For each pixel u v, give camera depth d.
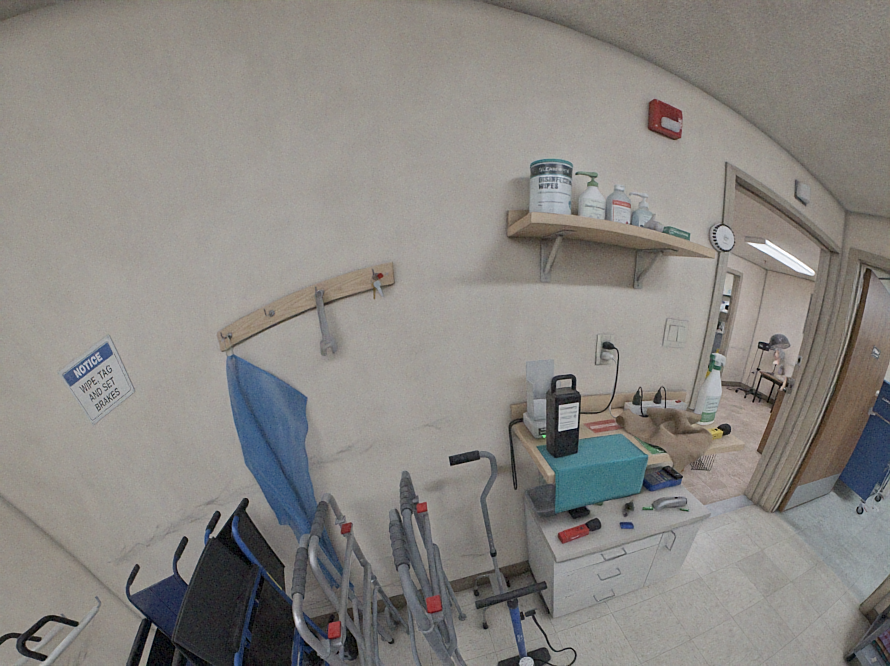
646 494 1.349
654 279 0.837
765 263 2.710
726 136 0.347
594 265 0.754
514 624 1.049
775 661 1.314
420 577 0.793
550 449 0.861
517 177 0.466
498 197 0.505
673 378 1.177
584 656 1.367
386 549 1.225
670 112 0.276
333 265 0.470
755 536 1.975
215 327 0.361
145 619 0.422
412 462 1.018
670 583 1.676
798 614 1.509
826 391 1.416
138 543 0.485
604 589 1.415
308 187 0.240
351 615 1.394
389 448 0.945
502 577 1.469
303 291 0.468
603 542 1.130
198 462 0.570
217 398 0.505
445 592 0.985
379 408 0.838
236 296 0.348
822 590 1.629
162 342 0.247
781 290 3.210
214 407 0.514
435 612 0.708
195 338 0.331
